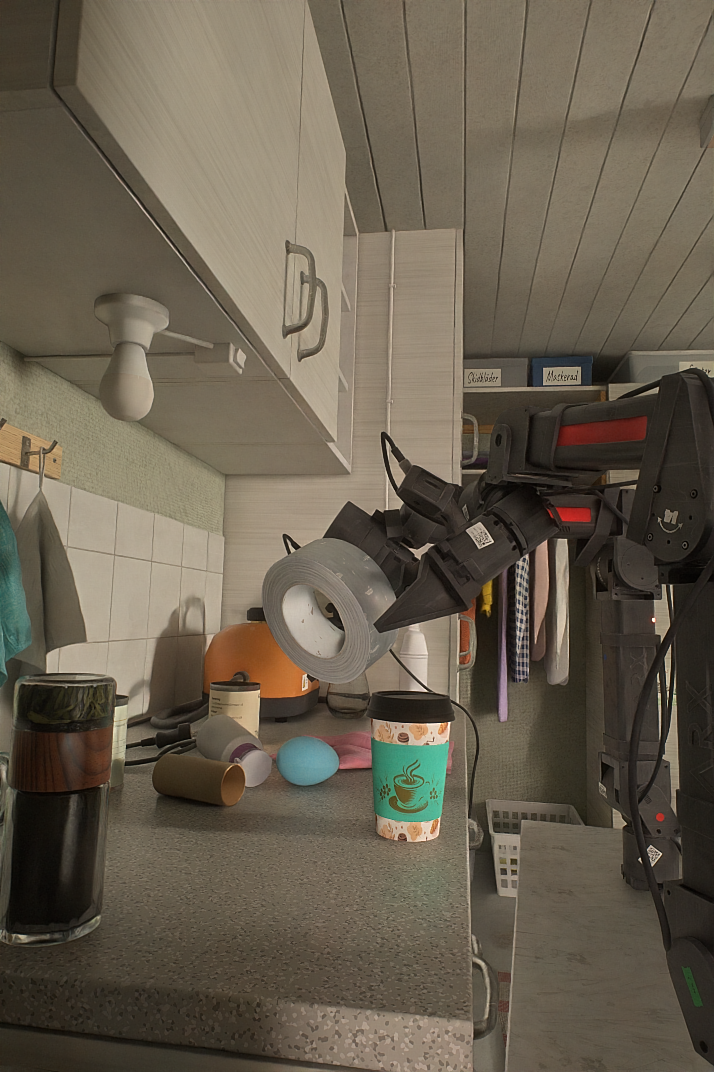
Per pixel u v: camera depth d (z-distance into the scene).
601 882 0.817
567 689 3.393
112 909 0.500
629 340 2.996
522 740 3.398
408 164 1.867
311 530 1.772
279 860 0.608
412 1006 0.387
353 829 0.701
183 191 0.654
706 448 0.420
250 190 0.856
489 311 2.752
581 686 3.385
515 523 0.658
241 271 0.825
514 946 0.652
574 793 3.338
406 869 0.595
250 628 1.383
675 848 0.803
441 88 1.595
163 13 0.607
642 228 2.139
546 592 2.885
